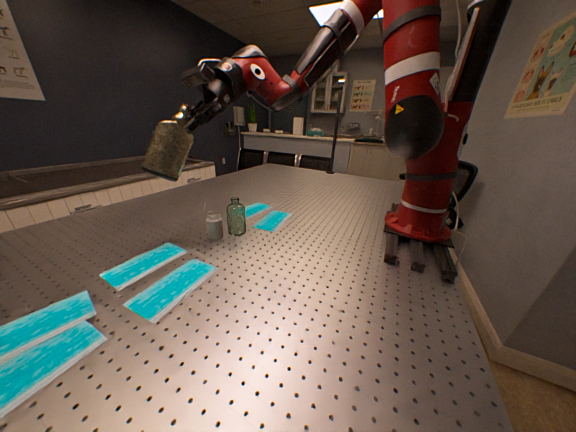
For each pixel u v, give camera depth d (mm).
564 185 969
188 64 3120
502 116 1646
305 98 4895
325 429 257
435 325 401
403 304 445
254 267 537
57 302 411
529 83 1396
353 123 4590
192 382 297
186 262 542
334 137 1518
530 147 1251
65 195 805
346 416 269
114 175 1108
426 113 430
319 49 574
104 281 469
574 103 1013
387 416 271
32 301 411
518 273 1126
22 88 1784
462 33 3255
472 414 277
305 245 644
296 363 326
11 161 1810
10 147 1790
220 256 574
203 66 473
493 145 1684
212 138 3847
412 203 655
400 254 621
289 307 425
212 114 518
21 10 1700
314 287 480
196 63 3237
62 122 2044
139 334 359
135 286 459
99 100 2266
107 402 272
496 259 1333
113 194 956
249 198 1015
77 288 447
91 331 358
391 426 262
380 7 548
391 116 469
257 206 917
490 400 292
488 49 487
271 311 414
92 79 2179
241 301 434
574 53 1078
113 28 2249
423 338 375
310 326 387
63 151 2092
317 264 559
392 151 514
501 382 1066
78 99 2114
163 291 447
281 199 1022
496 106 1778
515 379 1082
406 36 401
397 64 425
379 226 791
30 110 1848
